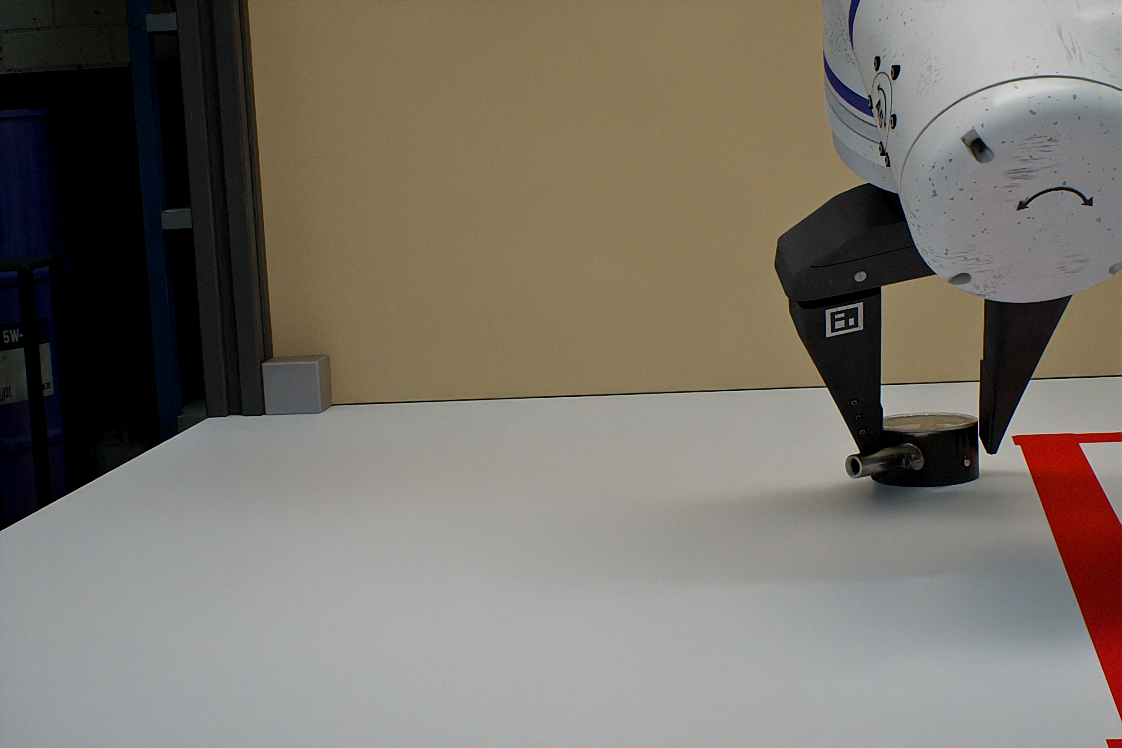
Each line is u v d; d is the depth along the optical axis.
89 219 4.506
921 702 0.781
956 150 0.810
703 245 1.553
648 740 0.755
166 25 3.964
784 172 1.539
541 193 1.562
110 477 1.346
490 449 1.371
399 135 1.569
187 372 4.521
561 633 0.907
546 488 1.230
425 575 1.028
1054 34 0.823
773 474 1.233
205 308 1.562
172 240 4.489
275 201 1.587
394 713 0.805
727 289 1.554
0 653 0.926
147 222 4.015
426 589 1.000
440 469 1.309
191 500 1.254
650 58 1.540
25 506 4.090
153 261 4.023
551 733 0.769
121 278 4.514
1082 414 1.378
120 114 4.469
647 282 1.561
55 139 4.224
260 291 1.581
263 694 0.840
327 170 1.579
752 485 1.205
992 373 1.148
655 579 0.994
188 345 4.513
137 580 1.052
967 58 0.826
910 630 0.881
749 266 1.550
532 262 1.569
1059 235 0.837
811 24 1.524
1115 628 0.865
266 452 1.407
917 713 0.769
